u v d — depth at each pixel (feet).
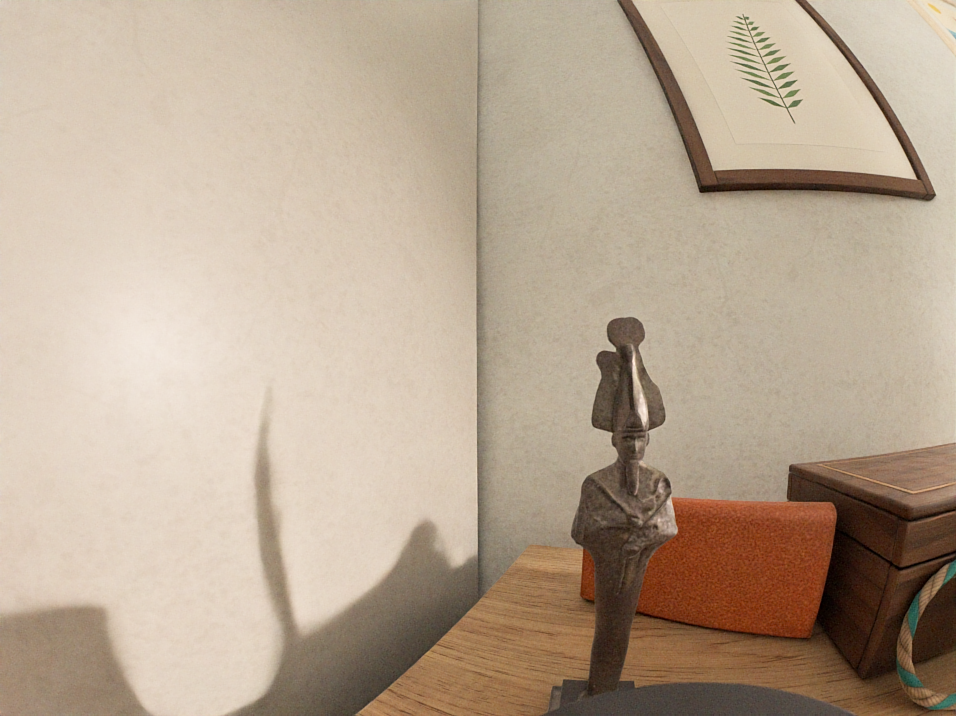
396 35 0.920
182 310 0.435
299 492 0.646
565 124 1.468
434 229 1.196
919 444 0.694
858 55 0.695
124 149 0.287
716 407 1.129
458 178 1.386
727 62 1.070
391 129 0.947
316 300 0.717
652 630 0.637
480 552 1.465
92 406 0.292
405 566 0.945
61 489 0.231
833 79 0.800
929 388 0.685
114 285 0.321
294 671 0.527
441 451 1.184
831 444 0.906
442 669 0.557
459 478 1.290
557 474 1.362
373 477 0.864
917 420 0.710
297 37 0.548
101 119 0.230
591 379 1.340
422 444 1.082
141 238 0.352
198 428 0.459
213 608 0.416
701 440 1.142
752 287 1.091
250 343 0.564
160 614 0.324
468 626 0.727
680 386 1.194
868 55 0.654
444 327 1.243
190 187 0.418
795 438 0.980
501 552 1.425
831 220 0.925
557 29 1.533
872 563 0.325
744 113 1.055
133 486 0.339
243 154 0.506
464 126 1.461
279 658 0.506
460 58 1.441
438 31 1.214
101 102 0.218
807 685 0.301
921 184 0.618
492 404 1.505
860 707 0.183
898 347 0.777
